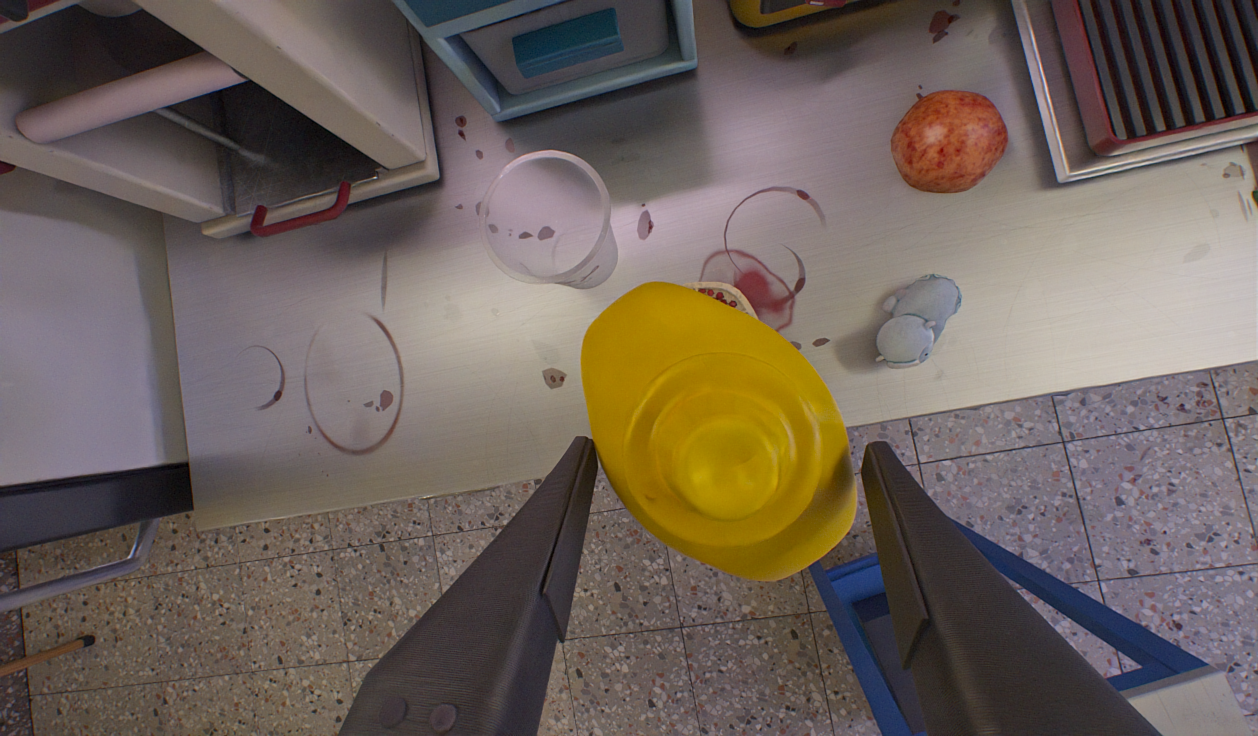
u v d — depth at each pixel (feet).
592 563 4.592
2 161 1.333
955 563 0.335
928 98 1.458
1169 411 3.928
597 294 1.662
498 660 0.312
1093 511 3.974
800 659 4.265
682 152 1.641
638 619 4.499
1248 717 3.740
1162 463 3.916
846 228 1.546
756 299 1.576
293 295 1.847
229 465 1.854
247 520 1.830
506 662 0.312
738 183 1.607
